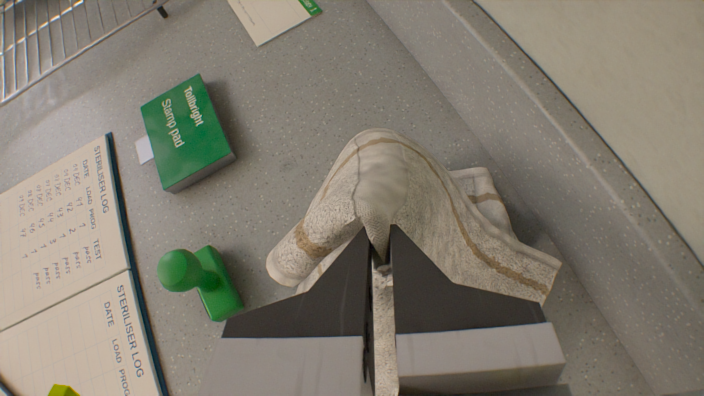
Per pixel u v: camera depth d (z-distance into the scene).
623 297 0.219
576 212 0.229
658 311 0.191
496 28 0.238
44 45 0.468
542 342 0.085
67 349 0.298
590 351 0.248
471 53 0.256
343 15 0.394
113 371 0.285
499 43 0.233
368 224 0.141
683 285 0.167
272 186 0.333
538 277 0.246
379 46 0.372
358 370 0.086
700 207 0.159
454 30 0.260
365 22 0.386
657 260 0.175
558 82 0.217
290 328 0.101
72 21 0.431
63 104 0.417
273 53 0.389
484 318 0.095
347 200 0.150
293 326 0.101
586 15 0.171
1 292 0.328
